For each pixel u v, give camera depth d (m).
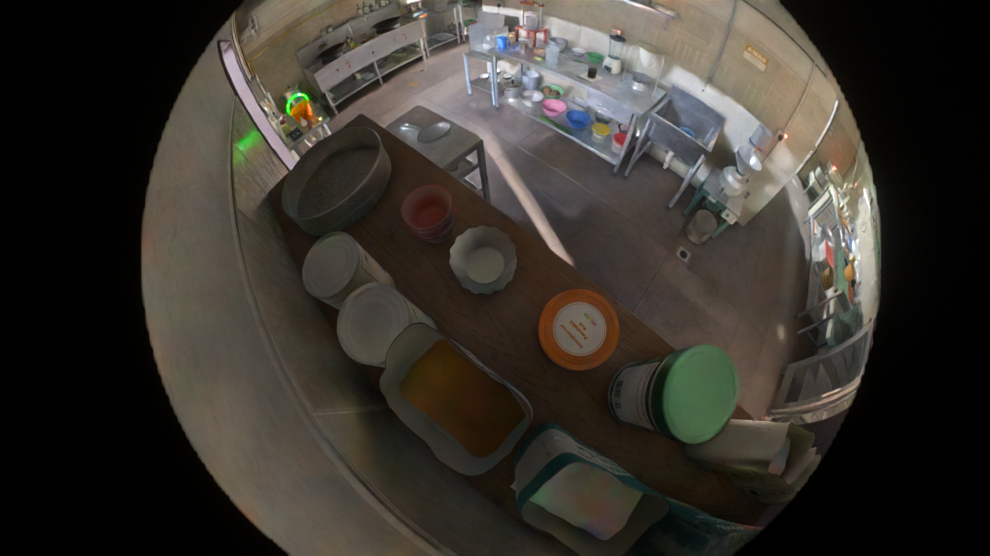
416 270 0.344
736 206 1.832
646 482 0.223
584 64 2.090
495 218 0.376
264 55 1.880
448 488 0.198
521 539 0.171
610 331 0.252
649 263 2.102
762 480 0.110
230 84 0.442
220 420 0.057
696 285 2.007
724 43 1.166
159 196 0.054
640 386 0.203
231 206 0.227
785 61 0.794
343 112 3.189
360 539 0.071
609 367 0.289
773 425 0.126
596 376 0.285
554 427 0.227
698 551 0.060
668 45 1.581
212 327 0.098
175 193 0.088
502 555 0.128
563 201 2.367
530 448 0.197
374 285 0.233
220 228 0.175
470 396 0.187
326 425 0.146
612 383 0.276
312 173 0.432
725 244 2.171
